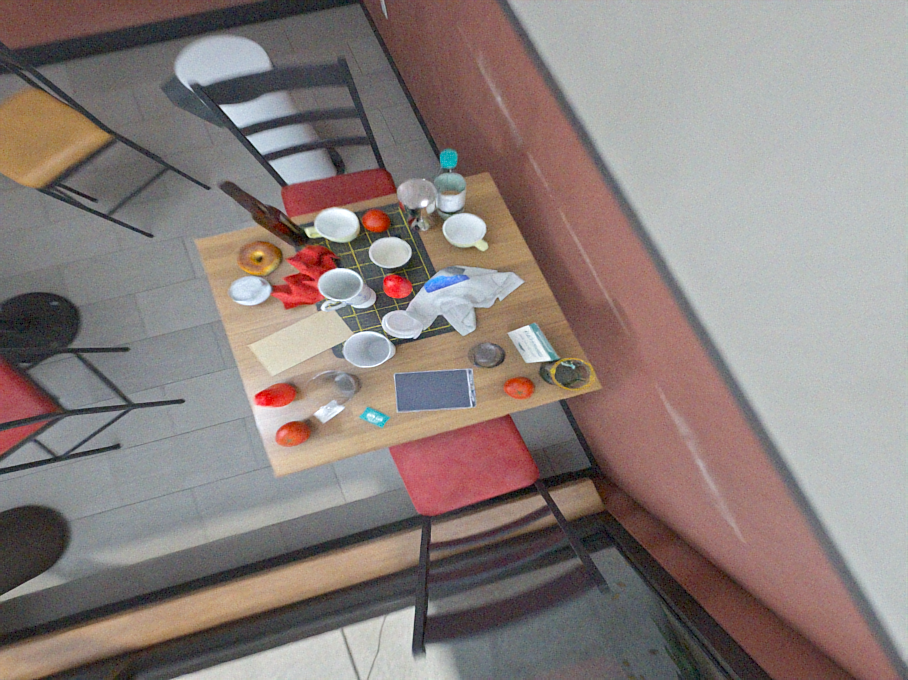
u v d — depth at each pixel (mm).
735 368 426
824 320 303
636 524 923
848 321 286
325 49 1715
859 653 437
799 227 290
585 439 1277
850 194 249
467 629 557
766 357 377
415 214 641
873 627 399
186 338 1440
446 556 1022
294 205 1060
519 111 663
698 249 401
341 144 981
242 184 1575
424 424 670
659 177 409
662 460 736
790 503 438
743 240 343
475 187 766
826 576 434
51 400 996
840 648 467
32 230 1524
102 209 1546
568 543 989
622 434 893
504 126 758
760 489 480
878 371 281
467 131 1016
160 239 1522
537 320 711
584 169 545
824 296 295
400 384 684
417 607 614
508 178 870
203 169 1586
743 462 489
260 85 768
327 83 791
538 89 569
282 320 707
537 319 711
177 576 1274
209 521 1310
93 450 1263
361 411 674
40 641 973
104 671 926
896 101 210
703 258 399
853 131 233
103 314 1456
